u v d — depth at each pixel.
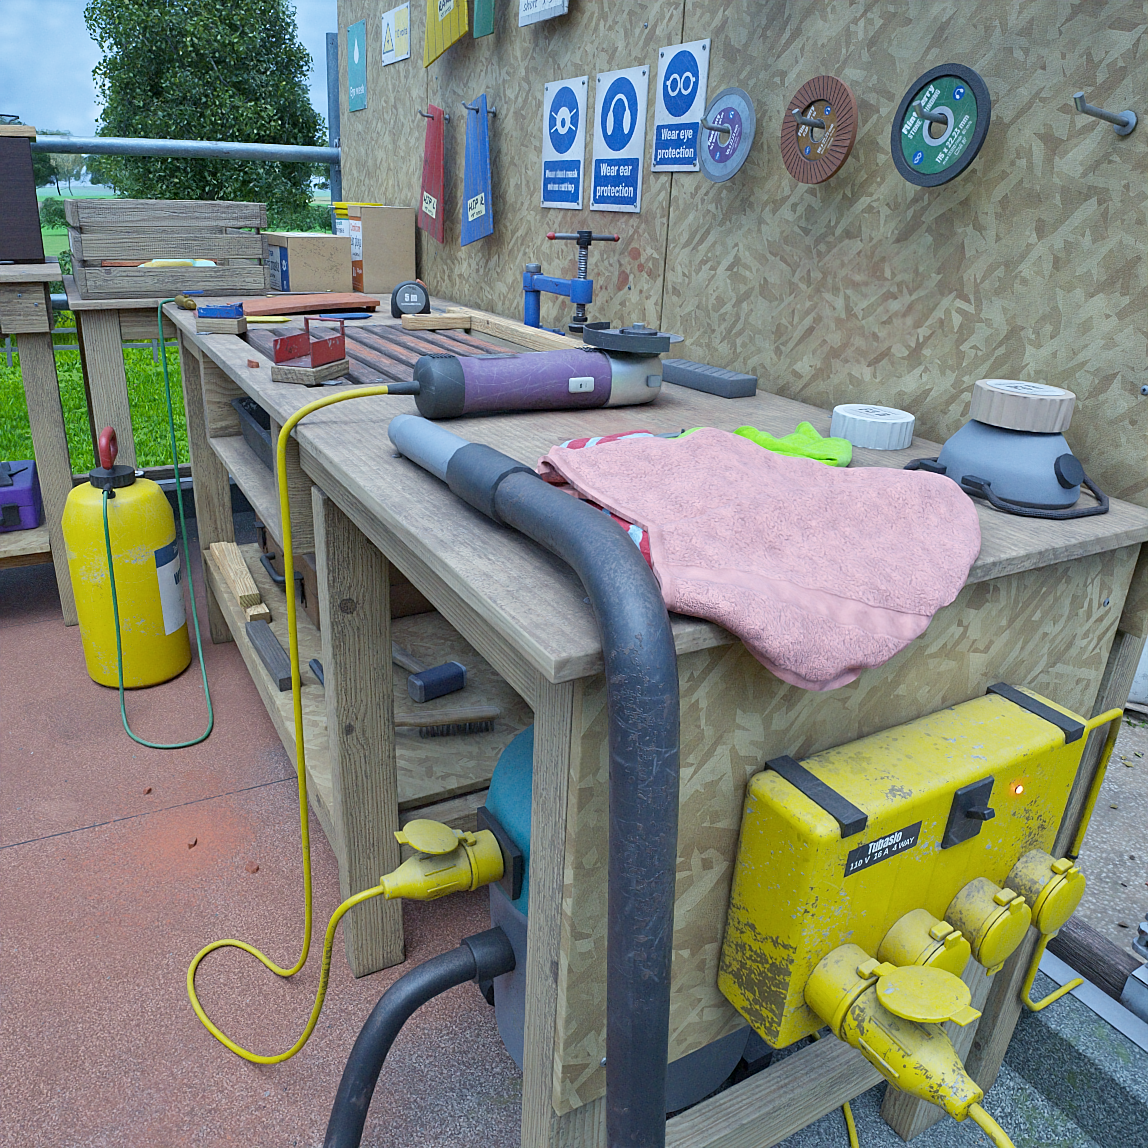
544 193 1.626
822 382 1.112
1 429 13.411
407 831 0.890
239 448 1.508
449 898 1.414
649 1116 0.540
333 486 0.949
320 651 1.636
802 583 0.550
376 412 0.976
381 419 0.947
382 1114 1.063
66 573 2.158
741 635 0.515
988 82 0.852
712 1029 0.709
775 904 0.598
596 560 0.492
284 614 1.771
